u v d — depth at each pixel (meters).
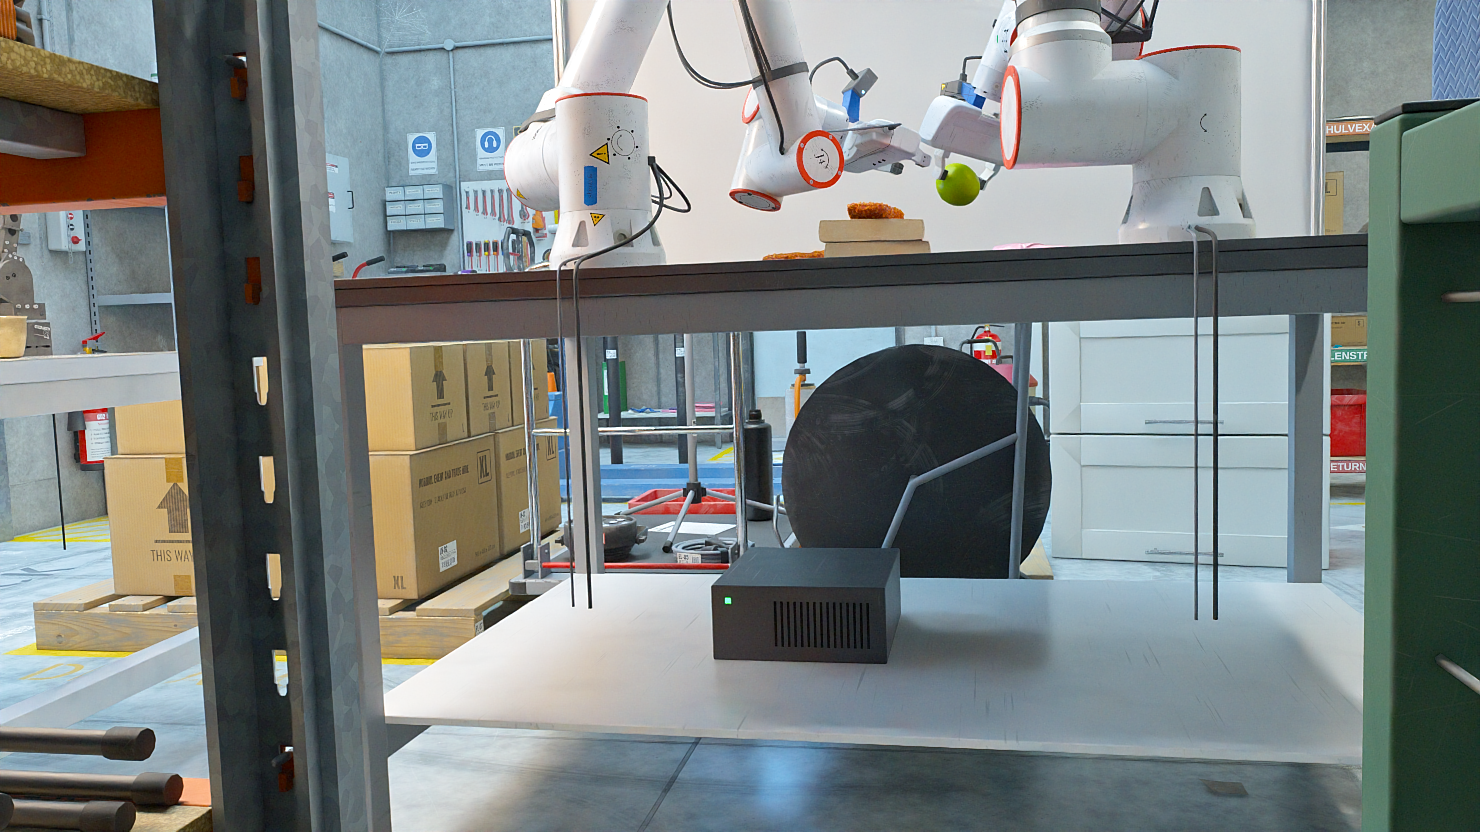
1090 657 1.720
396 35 7.568
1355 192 6.574
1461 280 0.311
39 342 2.286
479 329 1.436
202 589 0.834
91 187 0.842
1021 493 2.395
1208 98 1.259
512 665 1.778
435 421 2.866
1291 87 2.121
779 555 1.972
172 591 2.862
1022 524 2.456
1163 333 3.365
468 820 1.780
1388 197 0.319
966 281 1.301
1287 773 1.855
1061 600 2.066
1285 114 2.127
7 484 4.502
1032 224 2.237
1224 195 1.264
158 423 2.885
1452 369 0.314
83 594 2.923
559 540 2.790
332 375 0.863
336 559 0.864
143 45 5.393
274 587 2.807
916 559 2.505
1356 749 1.331
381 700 1.556
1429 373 0.315
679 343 5.650
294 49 0.821
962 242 2.267
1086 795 1.796
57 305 4.853
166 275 5.522
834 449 2.517
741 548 2.530
